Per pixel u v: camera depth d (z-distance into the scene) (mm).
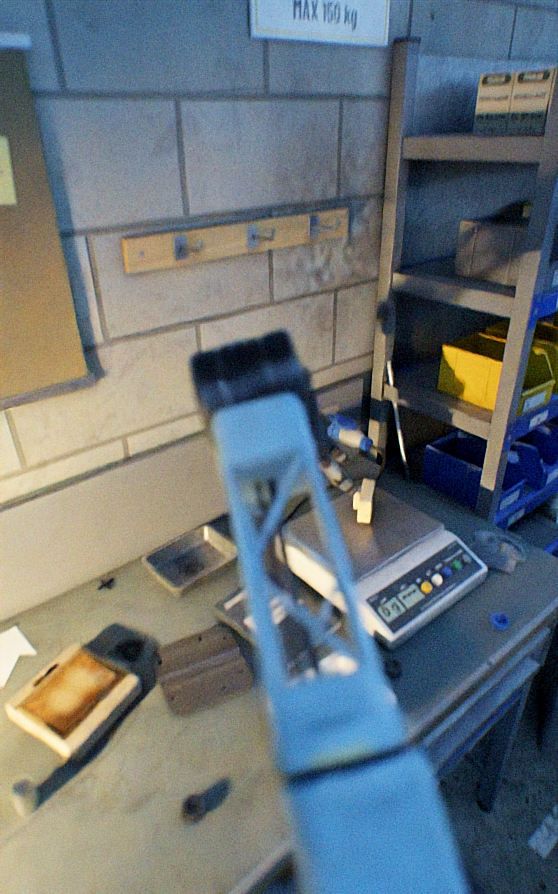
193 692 973
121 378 1123
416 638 1075
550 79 1207
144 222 1035
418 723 922
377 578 1114
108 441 1158
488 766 1573
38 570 1146
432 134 1391
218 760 877
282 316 1323
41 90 859
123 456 1194
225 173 1098
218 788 840
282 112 1126
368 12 1157
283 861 763
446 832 378
